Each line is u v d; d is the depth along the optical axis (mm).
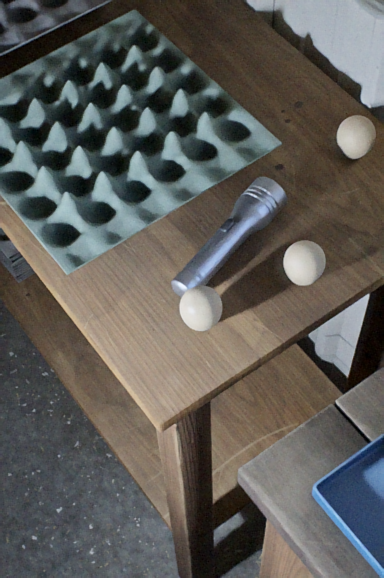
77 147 1032
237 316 955
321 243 1001
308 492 922
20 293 1731
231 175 1057
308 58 1198
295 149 1074
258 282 976
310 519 907
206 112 1049
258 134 1057
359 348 1343
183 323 952
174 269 989
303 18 1153
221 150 1049
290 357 1637
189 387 912
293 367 1626
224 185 1049
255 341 938
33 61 1169
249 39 1176
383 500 912
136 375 922
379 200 1029
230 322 951
